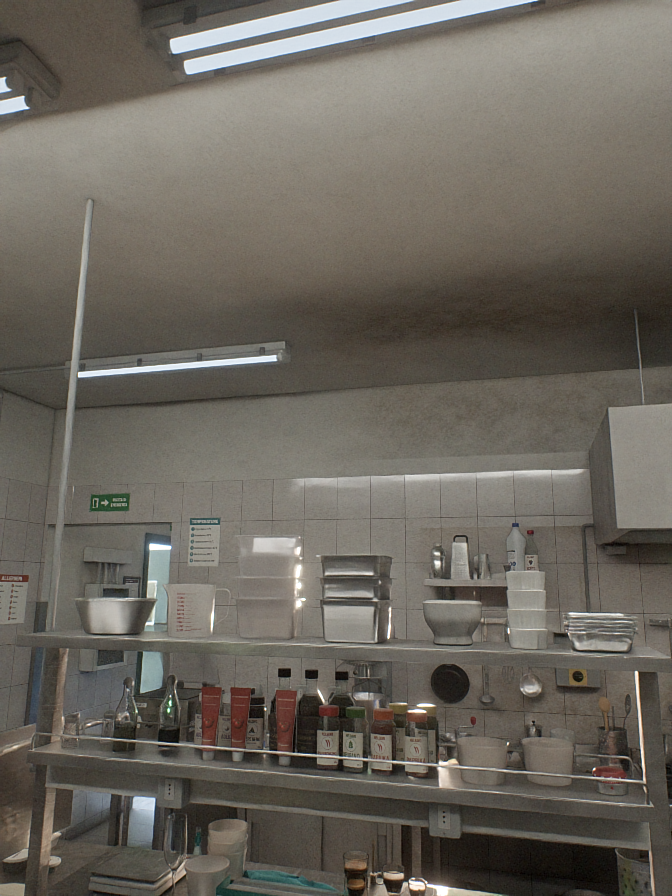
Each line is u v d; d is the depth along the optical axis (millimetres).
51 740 1785
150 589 9222
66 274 2665
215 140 1856
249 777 1534
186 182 2051
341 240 2381
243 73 1614
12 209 2209
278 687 3844
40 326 3203
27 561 4371
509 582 1526
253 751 1546
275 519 4100
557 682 3429
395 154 1907
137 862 1897
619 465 2736
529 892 3340
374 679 3455
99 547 5115
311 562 3984
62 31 1498
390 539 3885
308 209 2189
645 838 1372
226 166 1970
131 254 2499
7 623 4175
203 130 1816
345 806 1541
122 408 4559
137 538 5621
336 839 3071
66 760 1663
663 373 3664
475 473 3830
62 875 2069
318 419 4156
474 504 3796
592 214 2198
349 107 1723
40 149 1903
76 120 1783
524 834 1432
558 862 3332
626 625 1391
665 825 1376
